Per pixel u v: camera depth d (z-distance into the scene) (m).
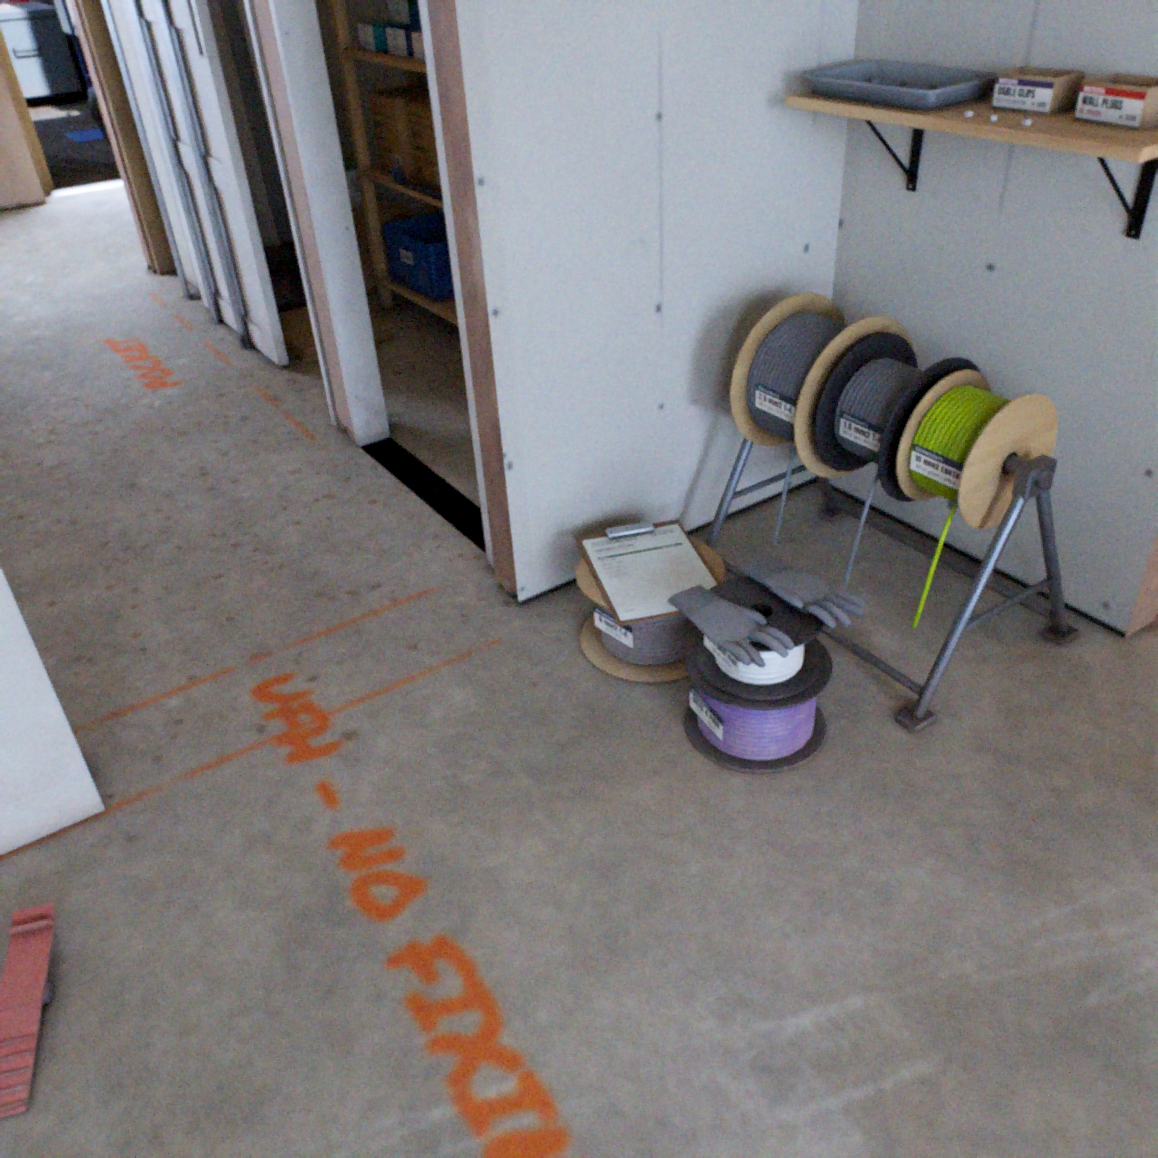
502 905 1.625
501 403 2.029
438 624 2.254
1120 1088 1.341
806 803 1.767
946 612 2.192
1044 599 2.212
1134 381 1.886
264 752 1.946
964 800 1.755
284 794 1.852
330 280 2.736
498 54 1.721
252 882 1.691
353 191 4.037
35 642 2.280
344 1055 1.432
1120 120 1.601
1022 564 2.234
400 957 1.556
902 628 2.154
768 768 1.832
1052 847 1.664
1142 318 1.834
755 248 2.222
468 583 2.381
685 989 1.486
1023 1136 1.297
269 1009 1.497
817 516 2.543
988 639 2.109
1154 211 1.755
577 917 1.598
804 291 2.361
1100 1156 1.274
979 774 1.802
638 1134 1.321
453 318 3.503
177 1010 1.505
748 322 2.306
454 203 1.884
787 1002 1.461
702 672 1.826
